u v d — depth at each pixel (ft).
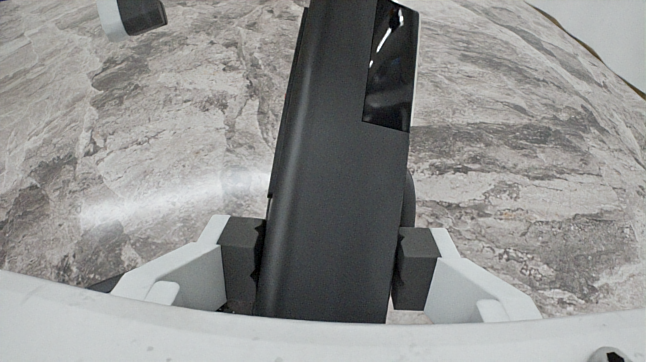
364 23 0.307
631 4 1.339
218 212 0.942
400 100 0.306
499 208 0.966
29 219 0.892
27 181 0.987
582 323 0.169
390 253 0.287
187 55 1.441
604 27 1.550
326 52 0.297
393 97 0.304
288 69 1.365
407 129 0.304
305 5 1.752
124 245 0.863
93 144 1.099
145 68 1.387
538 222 0.936
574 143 1.152
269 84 1.302
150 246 0.867
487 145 1.126
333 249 0.276
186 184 0.999
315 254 0.273
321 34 0.298
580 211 0.960
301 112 0.287
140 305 0.170
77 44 1.580
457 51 1.500
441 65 1.417
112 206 0.940
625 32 1.394
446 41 1.553
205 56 1.432
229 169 1.038
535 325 0.172
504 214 0.953
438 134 1.151
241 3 1.777
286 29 1.577
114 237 0.877
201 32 1.573
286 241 0.271
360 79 0.299
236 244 0.281
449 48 1.512
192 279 0.257
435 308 0.288
